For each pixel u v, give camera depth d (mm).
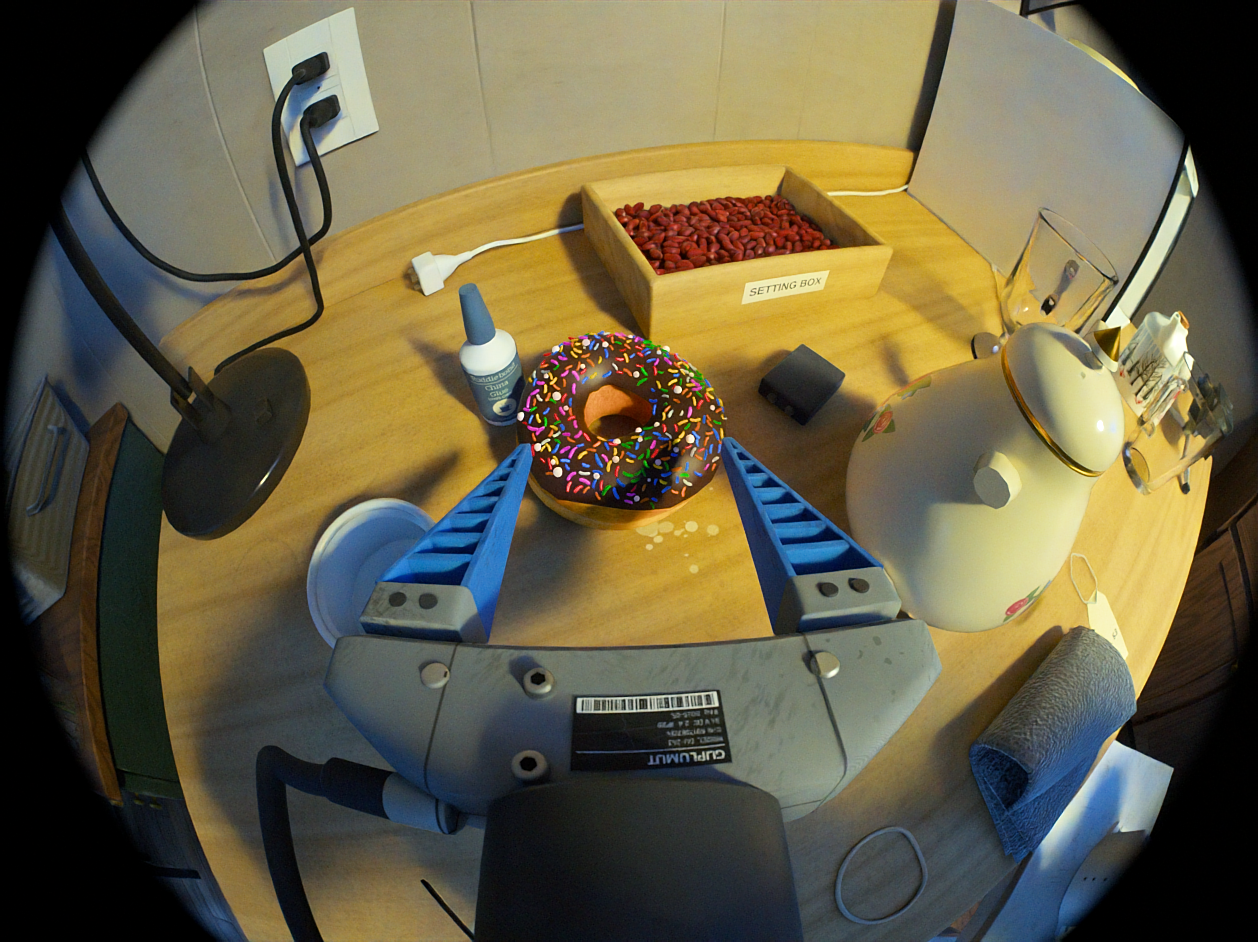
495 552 125
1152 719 458
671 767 62
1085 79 137
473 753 63
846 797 161
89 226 112
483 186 313
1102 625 187
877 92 347
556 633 206
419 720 67
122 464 246
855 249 287
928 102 364
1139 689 153
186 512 207
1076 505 117
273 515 231
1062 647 170
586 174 340
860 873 138
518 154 316
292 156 221
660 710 71
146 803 446
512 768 59
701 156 360
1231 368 338
